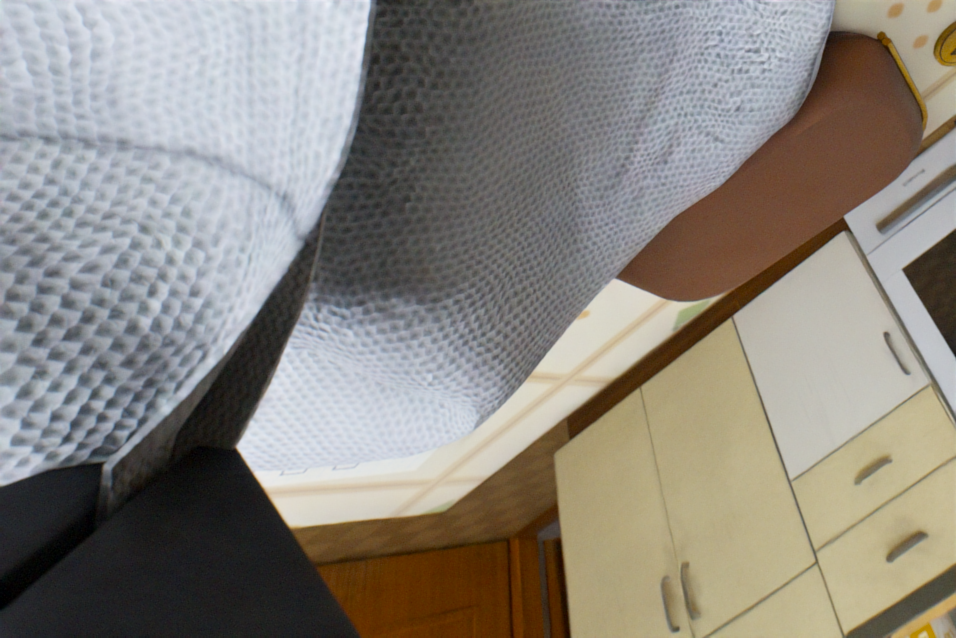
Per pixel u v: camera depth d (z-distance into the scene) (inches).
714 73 5.85
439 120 3.93
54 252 2.73
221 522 2.29
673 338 75.87
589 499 68.01
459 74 3.93
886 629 47.39
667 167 5.89
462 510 83.51
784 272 71.94
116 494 2.48
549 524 99.52
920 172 67.33
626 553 62.52
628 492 65.84
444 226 4.10
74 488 2.45
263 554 2.11
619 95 5.29
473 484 11.70
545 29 4.51
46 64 2.81
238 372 3.14
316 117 2.70
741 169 6.74
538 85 4.58
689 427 65.76
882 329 59.73
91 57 2.84
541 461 83.77
